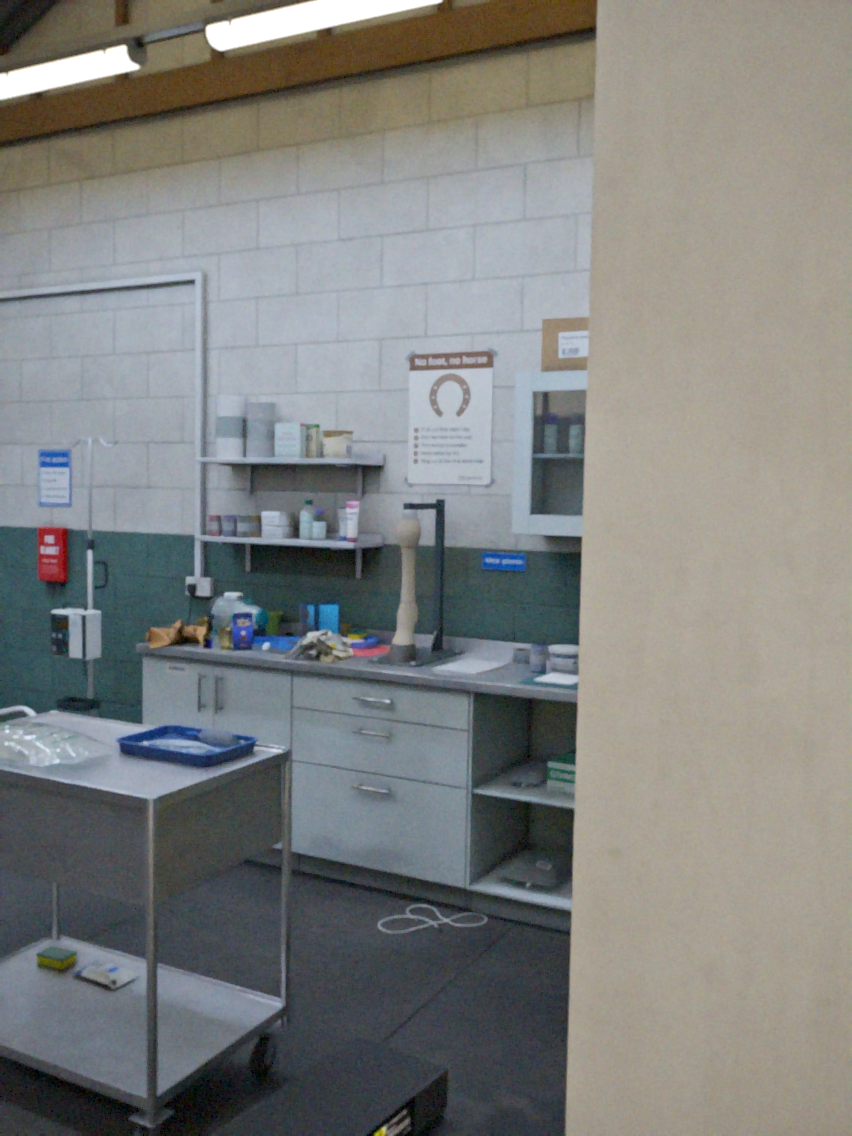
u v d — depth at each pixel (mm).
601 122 684
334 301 4823
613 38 677
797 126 629
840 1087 648
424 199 4583
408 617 4299
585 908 719
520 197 4378
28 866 2614
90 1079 2546
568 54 4250
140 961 3180
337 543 4590
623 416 688
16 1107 2735
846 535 629
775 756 655
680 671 680
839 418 627
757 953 667
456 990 3416
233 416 4917
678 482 674
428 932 3859
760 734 659
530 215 4362
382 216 4684
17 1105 2744
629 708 697
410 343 4654
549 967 3592
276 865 4507
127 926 3864
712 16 648
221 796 2661
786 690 650
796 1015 658
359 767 4208
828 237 624
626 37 673
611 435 692
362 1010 3274
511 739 4302
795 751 649
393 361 4699
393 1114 2520
